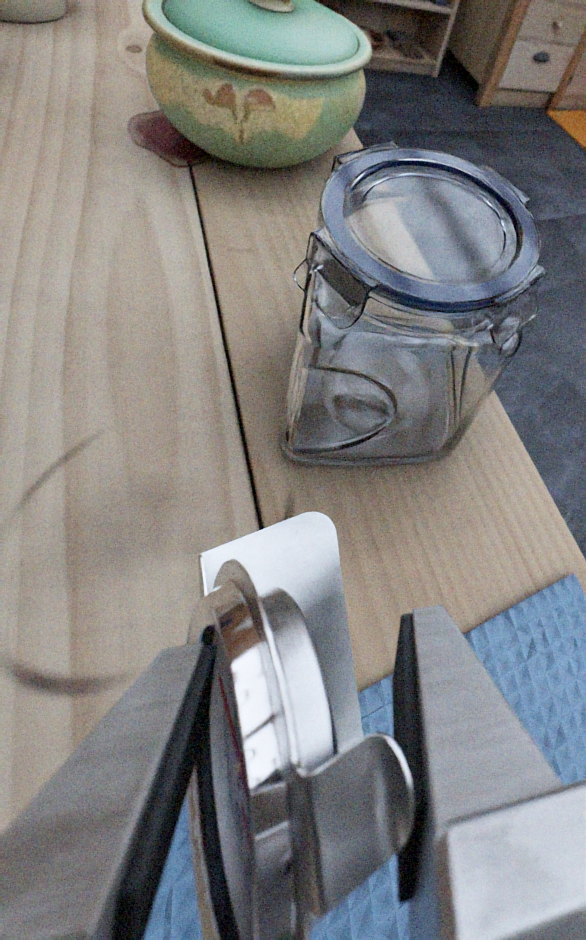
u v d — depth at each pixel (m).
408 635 0.086
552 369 1.318
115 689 0.190
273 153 0.394
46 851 0.053
